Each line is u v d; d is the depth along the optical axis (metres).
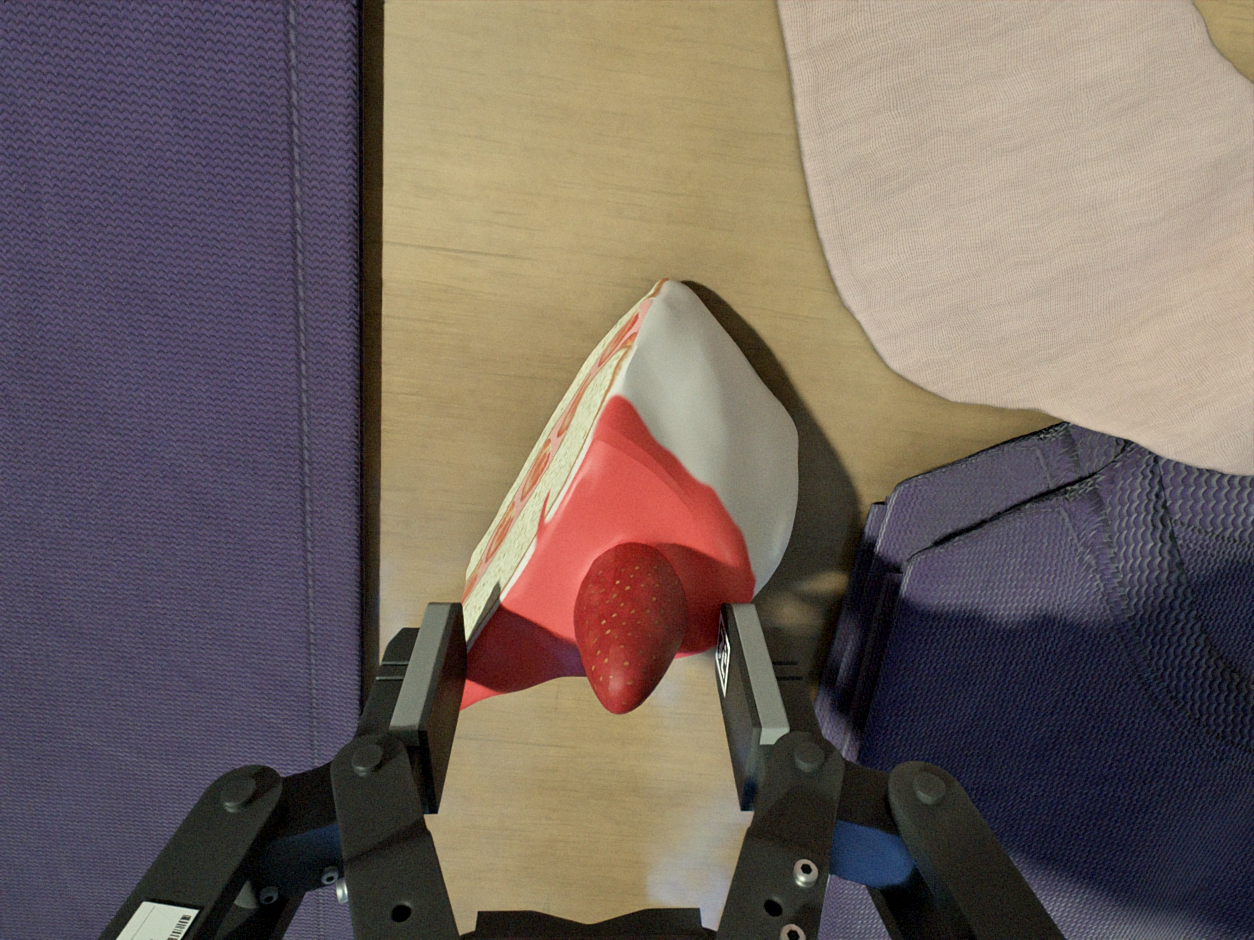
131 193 0.186
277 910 0.120
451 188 0.193
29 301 0.195
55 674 0.239
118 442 0.210
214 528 0.221
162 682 0.242
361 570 0.231
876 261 0.201
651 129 0.189
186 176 0.185
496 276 0.201
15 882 0.272
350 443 0.211
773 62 0.184
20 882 0.273
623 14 0.179
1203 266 0.205
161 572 0.226
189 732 0.250
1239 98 0.189
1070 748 0.229
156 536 0.222
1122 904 0.251
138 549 0.223
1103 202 0.195
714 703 0.259
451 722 0.153
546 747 0.263
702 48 0.182
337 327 0.199
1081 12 0.180
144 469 0.214
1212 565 0.213
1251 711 0.229
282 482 0.216
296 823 0.118
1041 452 0.218
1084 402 0.210
